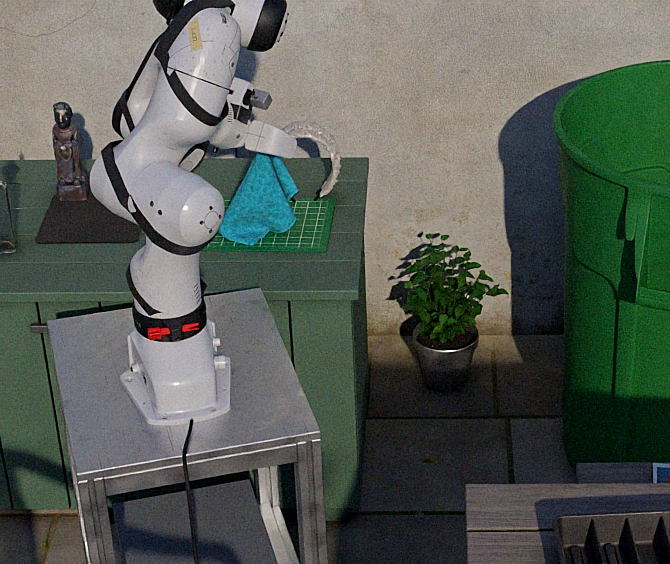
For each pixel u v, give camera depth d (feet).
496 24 11.625
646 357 10.392
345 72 11.841
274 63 11.808
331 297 9.933
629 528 6.902
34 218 10.744
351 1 11.542
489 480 11.472
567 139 10.129
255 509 9.891
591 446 11.139
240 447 8.423
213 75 8.151
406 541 10.920
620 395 10.612
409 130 12.091
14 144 12.188
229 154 12.215
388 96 11.941
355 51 11.750
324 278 10.033
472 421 12.077
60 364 9.080
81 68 11.845
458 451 11.765
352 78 11.866
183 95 8.120
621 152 11.373
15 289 9.971
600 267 10.222
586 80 10.885
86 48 11.759
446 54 11.755
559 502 7.304
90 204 10.876
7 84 11.920
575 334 10.871
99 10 11.598
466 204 12.427
